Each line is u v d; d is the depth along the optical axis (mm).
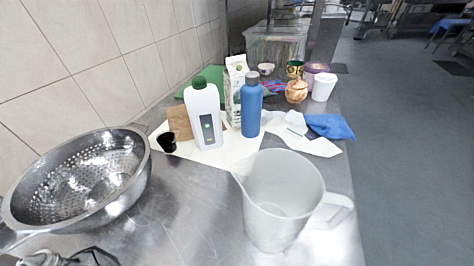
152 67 879
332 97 797
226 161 547
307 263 338
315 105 756
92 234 406
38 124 519
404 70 2859
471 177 1344
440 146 1597
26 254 383
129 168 518
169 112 786
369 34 4685
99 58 639
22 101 478
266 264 341
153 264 353
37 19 474
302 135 611
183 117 748
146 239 390
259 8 2470
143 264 354
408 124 1853
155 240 387
